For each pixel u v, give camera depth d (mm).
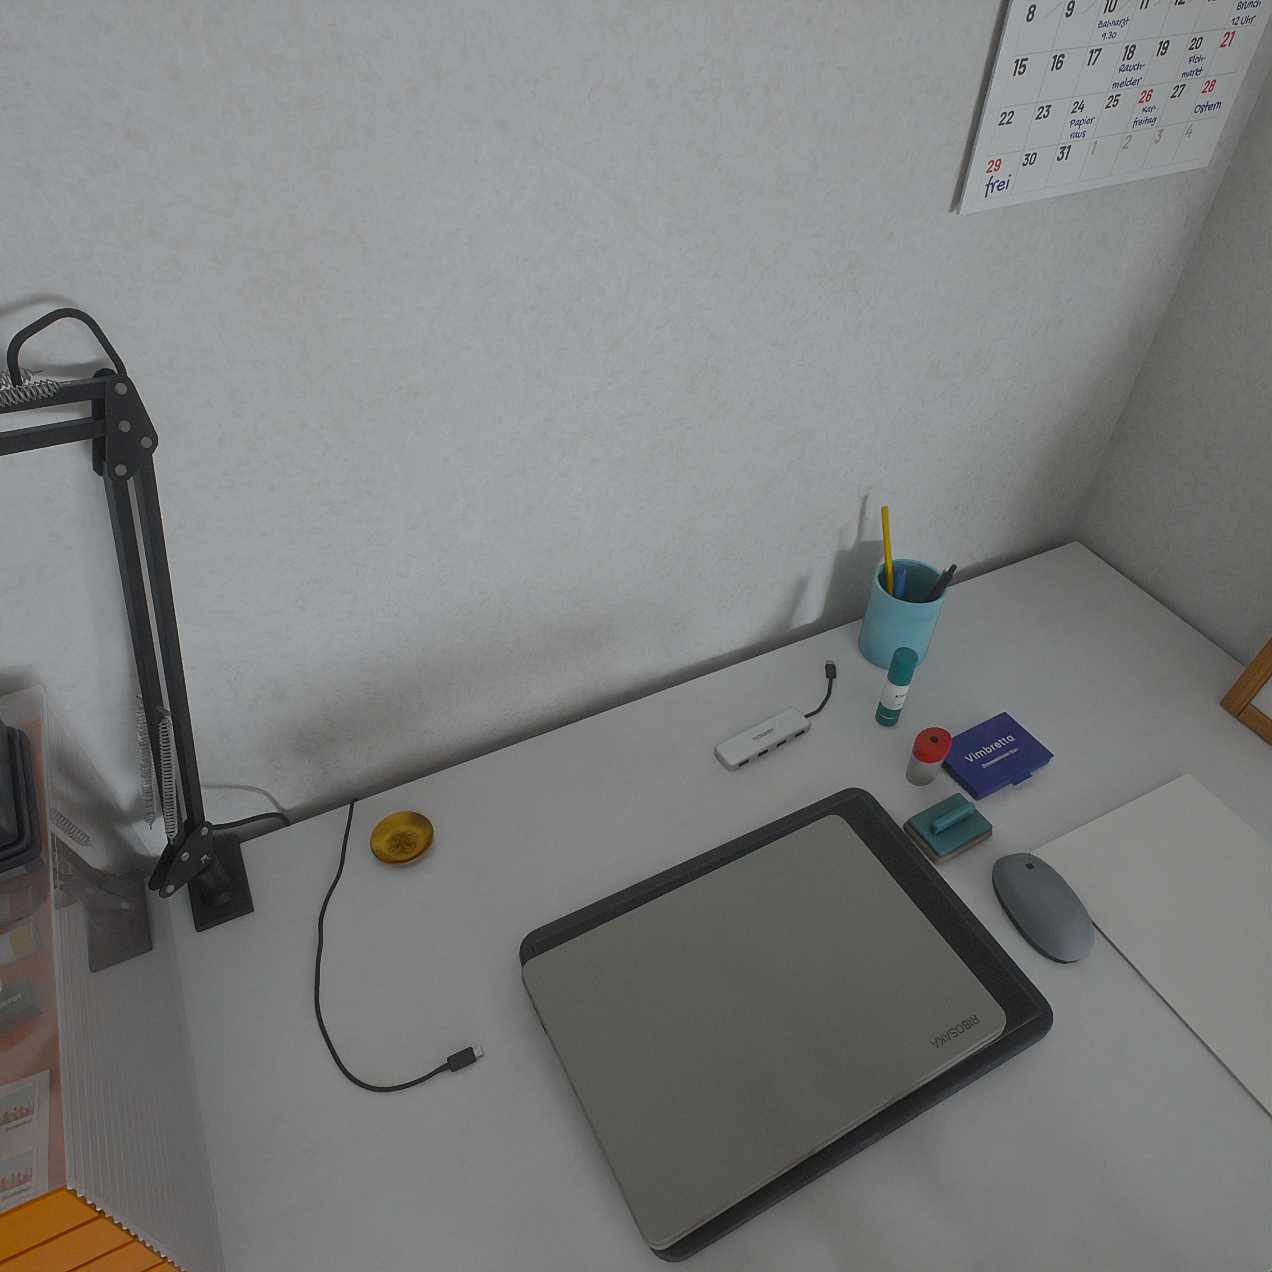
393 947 784
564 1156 670
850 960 735
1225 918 808
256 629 740
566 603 879
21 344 499
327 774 882
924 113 712
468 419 704
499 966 773
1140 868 843
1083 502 1183
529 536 805
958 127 734
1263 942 792
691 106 627
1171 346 1012
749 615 1020
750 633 1043
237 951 780
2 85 463
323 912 803
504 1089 703
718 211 686
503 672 901
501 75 562
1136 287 959
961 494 1054
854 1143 657
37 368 550
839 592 1070
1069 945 763
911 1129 686
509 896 820
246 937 789
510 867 841
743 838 837
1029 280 881
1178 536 1075
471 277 634
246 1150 671
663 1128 645
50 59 465
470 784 907
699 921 758
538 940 762
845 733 958
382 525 730
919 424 943
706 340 757
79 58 469
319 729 840
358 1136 678
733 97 636
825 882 785
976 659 1038
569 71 578
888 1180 662
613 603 909
